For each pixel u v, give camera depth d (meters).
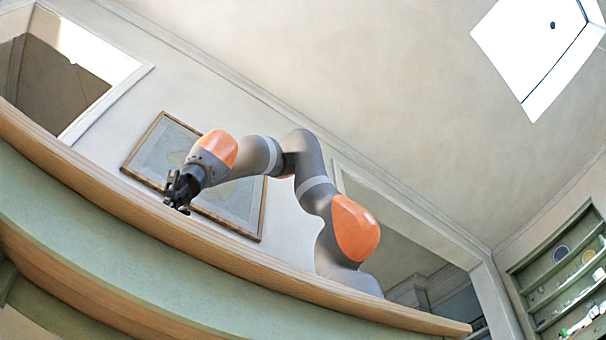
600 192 2.358
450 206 2.927
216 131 0.876
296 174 1.092
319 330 0.414
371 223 0.888
